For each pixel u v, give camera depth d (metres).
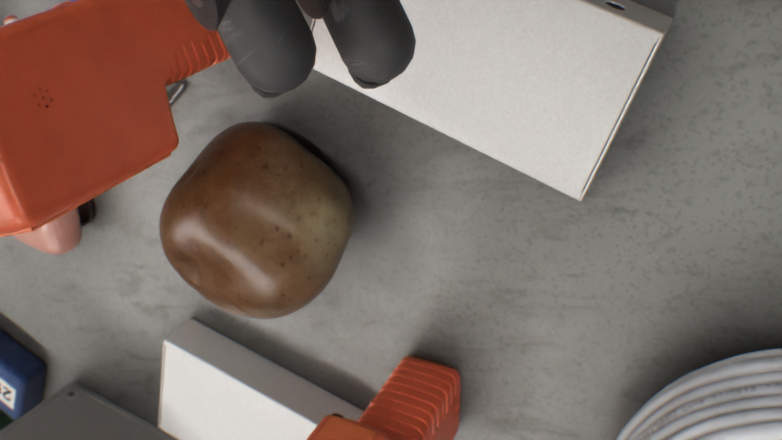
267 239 0.317
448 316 0.370
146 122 0.289
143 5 0.297
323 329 0.411
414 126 0.343
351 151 0.364
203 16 0.174
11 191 0.241
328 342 0.413
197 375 0.435
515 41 0.283
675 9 0.276
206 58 0.322
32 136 0.248
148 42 0.296
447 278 0.362
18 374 0.534
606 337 0.334
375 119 0.351
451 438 0.376
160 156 0.294
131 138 0.282
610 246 0.319
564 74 0.279
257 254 0.320
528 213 0.331
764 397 0.270
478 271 0.353
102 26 0.279
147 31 0.297
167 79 0.302
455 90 0.301
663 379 0.328
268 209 0.316
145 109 0.289
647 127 0.295
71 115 0.262
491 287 0.353
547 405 0.360
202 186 0.327
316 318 0.411
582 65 0.274
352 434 0.300
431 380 0.365
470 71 0.295
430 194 0.351
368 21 0.181
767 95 0.272
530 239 0.335
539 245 0.334
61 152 0.256
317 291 0.338
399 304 0.381
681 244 0.304
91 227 0.474
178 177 0.424
